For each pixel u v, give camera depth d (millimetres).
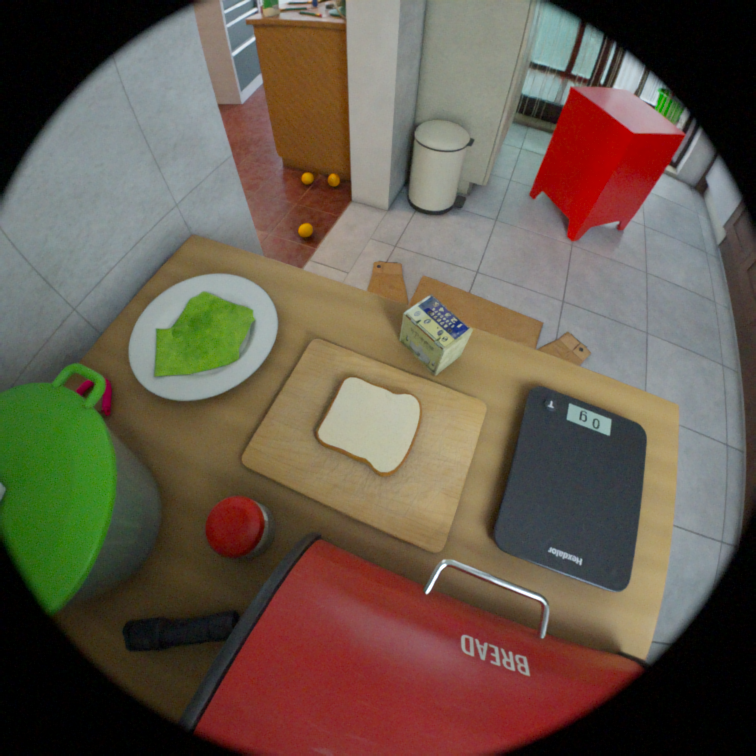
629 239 1737
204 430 450
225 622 325
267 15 1297
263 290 537
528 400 457
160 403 466
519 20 1106
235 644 214
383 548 388
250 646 218
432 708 207
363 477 414
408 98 1437
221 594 361
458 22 1201
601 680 246
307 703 197
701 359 1391
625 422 443
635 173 1398
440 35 1270
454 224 1740
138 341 493
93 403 308
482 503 412
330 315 539
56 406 299
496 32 1181
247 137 2130
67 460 273
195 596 359
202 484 417
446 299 1496
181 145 545
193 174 596
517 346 517
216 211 689
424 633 261
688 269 1653
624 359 1383
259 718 185
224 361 491
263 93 2452
